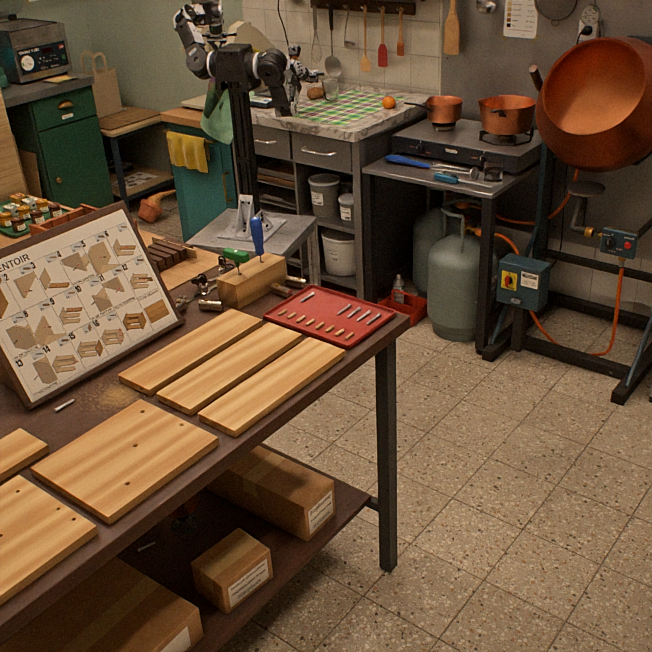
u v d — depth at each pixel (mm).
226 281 2038
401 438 2940
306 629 2226
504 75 3482
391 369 2041
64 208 2701
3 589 1255
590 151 2749
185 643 1852
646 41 2929
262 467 2241
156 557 2135
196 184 4081
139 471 1487
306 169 3689
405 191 3779
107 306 1860
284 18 4089
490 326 3606
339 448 2907
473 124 3550
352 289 3983
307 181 3720
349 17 3846
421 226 3636
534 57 3365
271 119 3528
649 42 2922
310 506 2116
